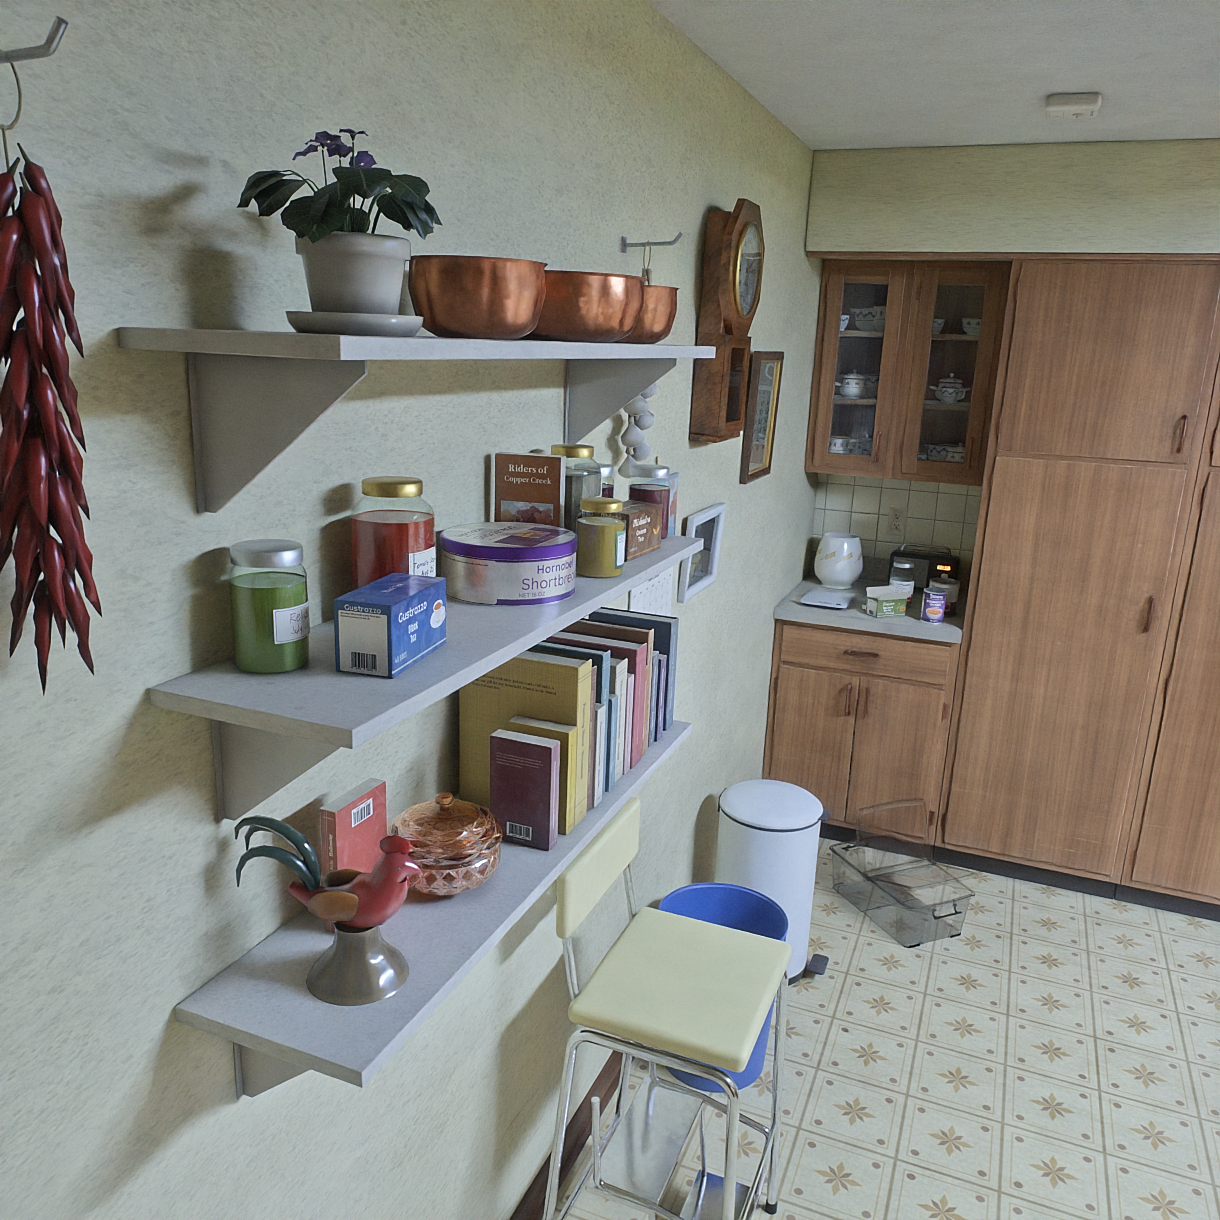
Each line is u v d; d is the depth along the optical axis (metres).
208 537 1.043
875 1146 2.409
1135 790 3.368
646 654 1.751
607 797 1.618
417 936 1.226
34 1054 0.927
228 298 1.025
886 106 2.652
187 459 1.003
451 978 1.151
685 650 2.697
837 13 1.930
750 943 2.026
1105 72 2.256
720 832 2.984
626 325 1.417
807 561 4.159
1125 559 3.214
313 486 1.187
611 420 2.007
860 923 3.341
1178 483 3.110
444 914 1.275
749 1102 2.533
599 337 1.403
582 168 1.737
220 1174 1.196
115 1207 1.047
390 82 1.220
